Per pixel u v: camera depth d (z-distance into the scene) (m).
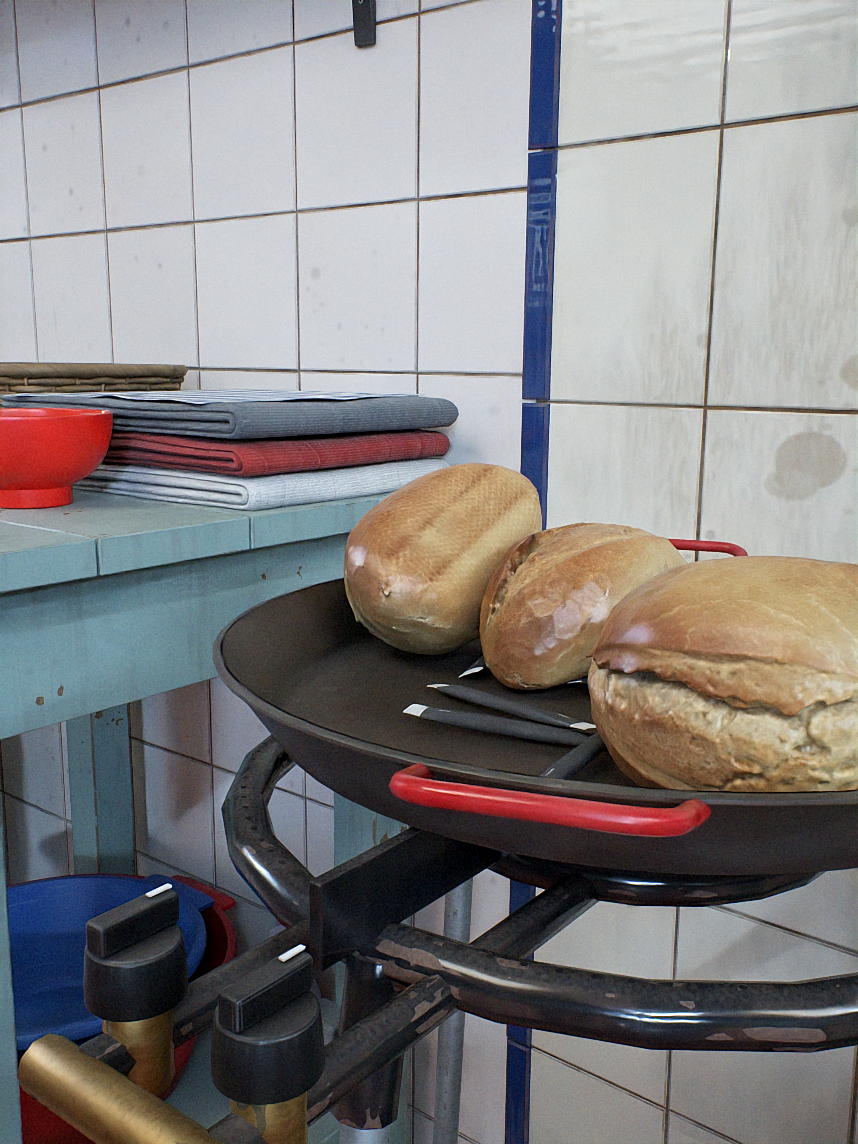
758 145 0.784
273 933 1.075
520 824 0.365
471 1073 1.092
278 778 0.571
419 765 0.353
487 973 0.368
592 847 0.363
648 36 0.822
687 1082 0.937
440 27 0.934
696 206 0.818
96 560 0.663
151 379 1.092
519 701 0.551
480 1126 1.095
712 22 0.791
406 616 0.572
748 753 0.362
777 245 0.786
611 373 0.882
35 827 1.541
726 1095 0.916
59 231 1.304
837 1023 0.352
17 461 0.743
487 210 0.932
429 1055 1.125
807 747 0.356
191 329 1.186
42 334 1.357
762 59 0.774
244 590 0.829
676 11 0.807
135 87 1.184
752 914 0.876
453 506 0.620
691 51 0.804
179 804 1.326
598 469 0.903
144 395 0.914
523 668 0.542
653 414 0.865
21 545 0.629
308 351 1.085
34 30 1.276
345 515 0.830
